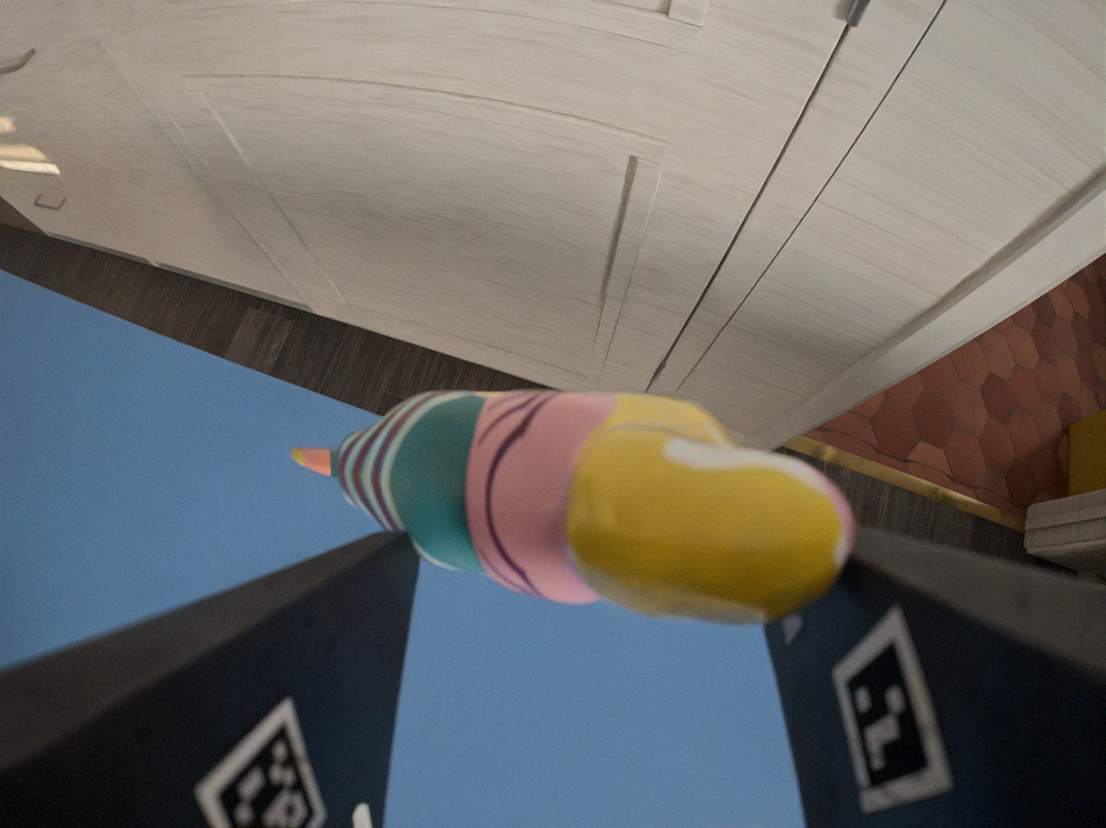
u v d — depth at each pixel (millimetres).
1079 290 1291
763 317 621
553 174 506
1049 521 972
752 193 433
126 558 303
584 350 913
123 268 1276
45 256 1308
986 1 176
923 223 371
